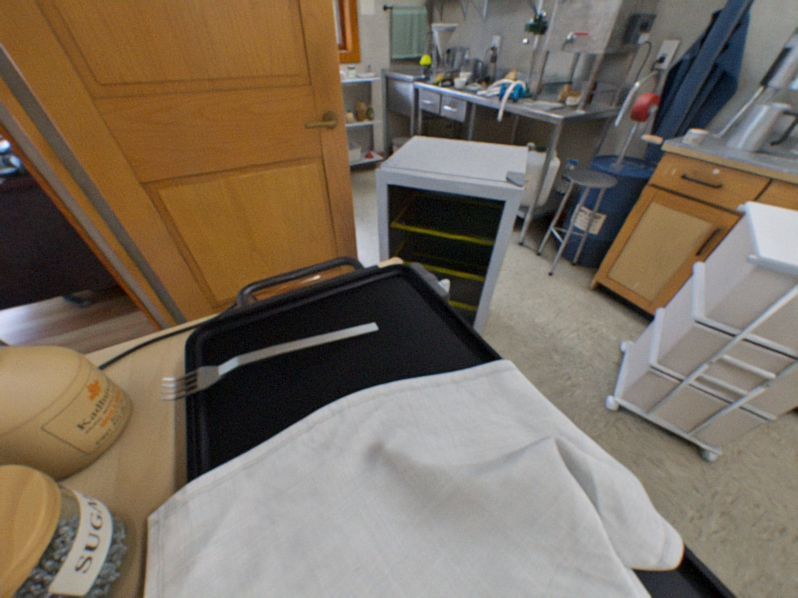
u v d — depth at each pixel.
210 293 1.371
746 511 1.004
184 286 1.287
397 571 0.180
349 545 0.189
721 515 0.995
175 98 0.932
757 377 0.898
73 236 1.374
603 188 1.690
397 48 2.949
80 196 0.987
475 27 2.613
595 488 0.186
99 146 0.913
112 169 0.958
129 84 0.874
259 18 0.921
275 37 0.964
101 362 0.359
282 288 1.536
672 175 1.318
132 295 1.260
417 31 2.936
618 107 1.834
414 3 2.871
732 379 0.943
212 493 0.203
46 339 1.538
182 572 0.172
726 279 0.885
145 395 0.327
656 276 1.501
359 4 2.675
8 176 1.161
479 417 0.252
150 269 1.248
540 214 2.096
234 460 0.222
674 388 1.072
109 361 0.354
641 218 1.478
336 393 0.269
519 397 0.257
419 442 0.236
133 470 0.271
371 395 0.267
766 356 0.858
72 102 0.836
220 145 1.058
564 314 1.697
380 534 0.193
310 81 1.083
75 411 0.250
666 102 1.575
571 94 1.813
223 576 0.174
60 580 0.174
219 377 0.264
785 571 0.892
